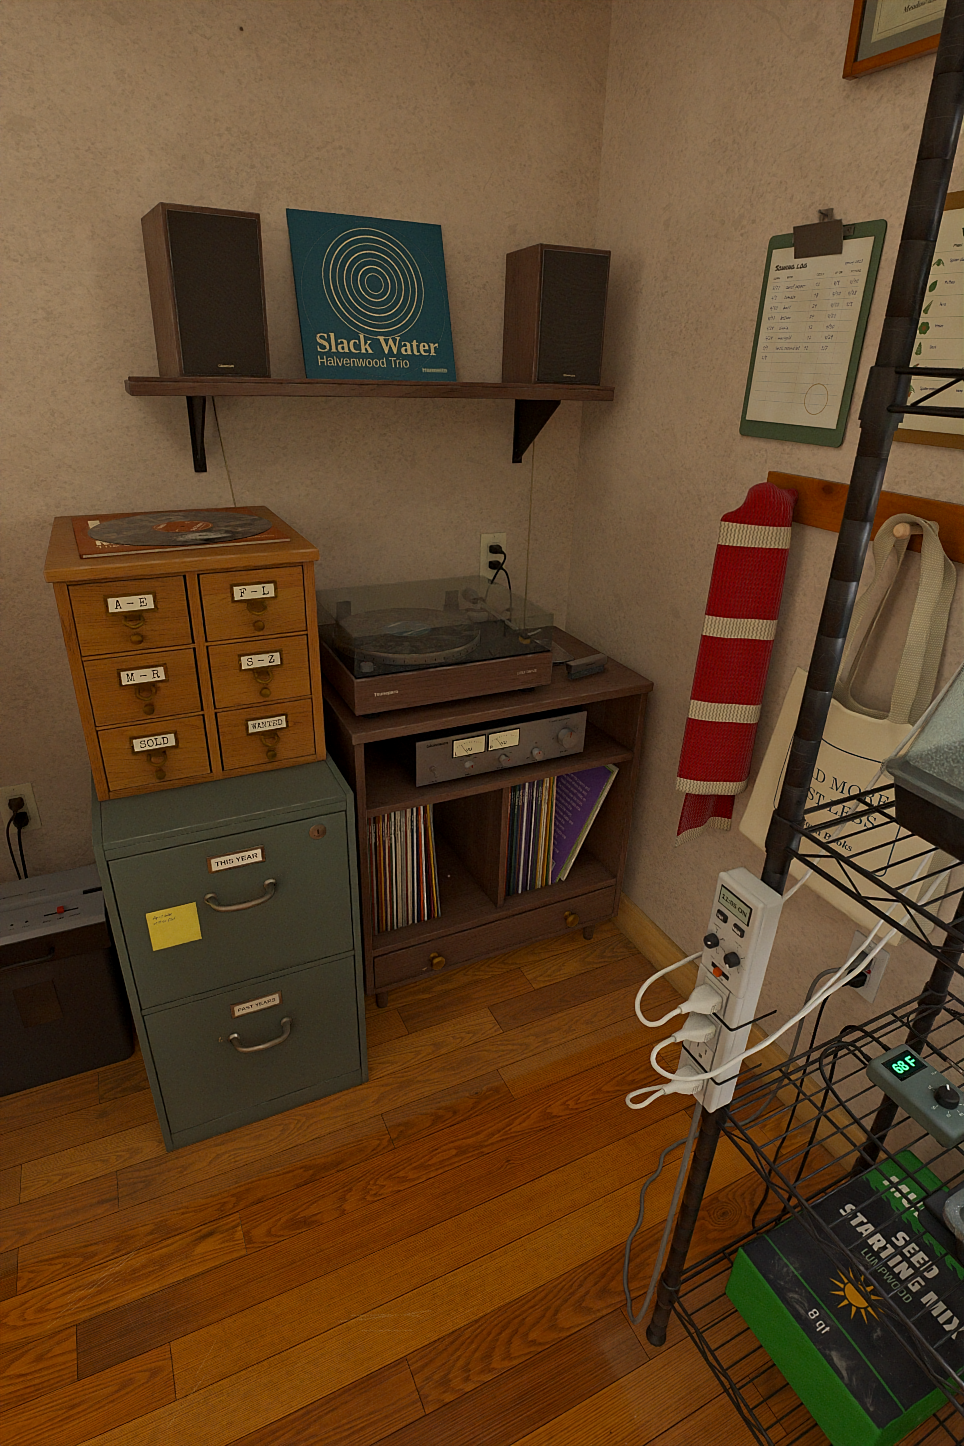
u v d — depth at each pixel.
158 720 1.193
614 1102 1.522
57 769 1.598
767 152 1.214
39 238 1.237
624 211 1.553
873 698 1.211
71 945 1.401
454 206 1.503
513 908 1.744
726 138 1.284
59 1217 1.268
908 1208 0.775
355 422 1.589
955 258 0.972
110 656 1.123
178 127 1.258
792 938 1.458
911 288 0.530
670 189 1.425
